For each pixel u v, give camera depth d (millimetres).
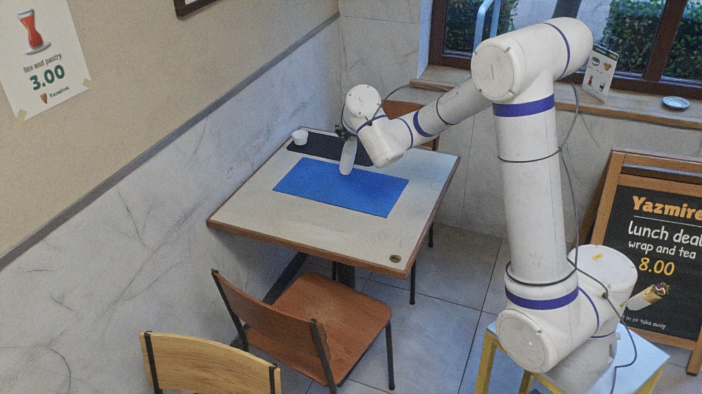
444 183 1964
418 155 2127
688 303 2064
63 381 1394
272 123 2140
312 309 1876
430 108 1450
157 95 1494
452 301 2492
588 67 2331
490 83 1007
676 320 2097
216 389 1402
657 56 2259
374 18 2452
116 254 1477
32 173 1180
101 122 1330
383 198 1889
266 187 1970
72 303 1367
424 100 2586
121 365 1595
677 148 2250
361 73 2638
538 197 1064
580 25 1039
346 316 1846
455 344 2292
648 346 1426
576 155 2441
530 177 1051
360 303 1894
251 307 1487
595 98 2320
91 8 1232
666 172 2020
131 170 1451
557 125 2397
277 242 1738
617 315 1212
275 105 2132
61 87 1199
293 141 2236
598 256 1301
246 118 1952
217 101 1750
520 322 1175
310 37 2273
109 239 1440
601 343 1331
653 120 2191
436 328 2364
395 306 2475
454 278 2614
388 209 1836
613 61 2196
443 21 2529
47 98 1172
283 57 2093
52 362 1347
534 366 1191
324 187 1953
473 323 2383
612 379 1347
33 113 1149
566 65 1022
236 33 1782
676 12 2145
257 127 2038
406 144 1532
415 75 2531
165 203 1626
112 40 1308
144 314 1645
